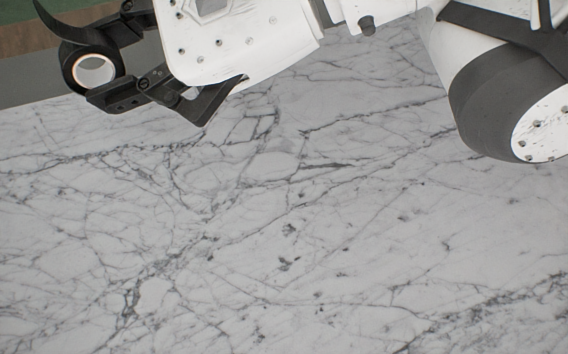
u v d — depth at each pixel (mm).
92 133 481
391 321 414
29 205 456
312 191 455
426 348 406
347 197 453
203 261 434
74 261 436
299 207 450
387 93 491
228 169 465
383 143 471
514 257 431
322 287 424
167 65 388
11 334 416
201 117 381
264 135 477
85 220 450
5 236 446
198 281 428
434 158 465
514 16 340
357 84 495
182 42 371
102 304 423
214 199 454
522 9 358
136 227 446
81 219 450
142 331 414
